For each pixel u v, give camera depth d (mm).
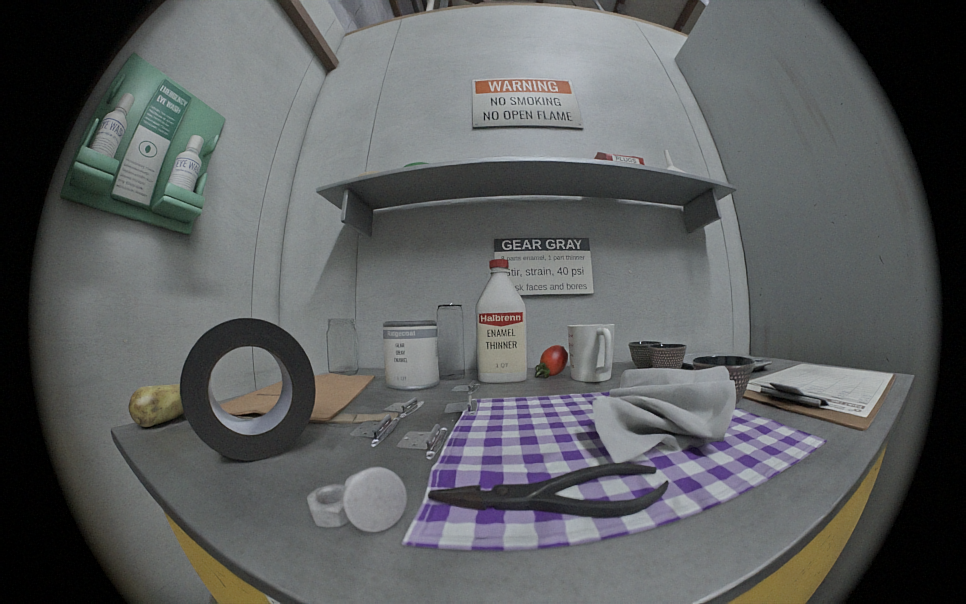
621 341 627
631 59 640
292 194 710
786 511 55
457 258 661
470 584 75
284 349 182
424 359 445
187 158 259
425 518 119
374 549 91
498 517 121
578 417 271
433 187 581
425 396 394
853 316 207
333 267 686
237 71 327
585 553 87
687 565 60
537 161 481
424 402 361
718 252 608
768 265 495
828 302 286
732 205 605
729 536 64
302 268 695
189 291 366
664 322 619
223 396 450
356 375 549
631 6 1568
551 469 168
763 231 495
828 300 286
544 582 73
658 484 125
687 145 621
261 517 89
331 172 699
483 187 596
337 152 701
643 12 1612
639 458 162
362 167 691
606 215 638
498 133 664
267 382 624
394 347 433
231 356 495
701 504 93
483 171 522
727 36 309
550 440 220
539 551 93
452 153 671
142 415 110
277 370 675
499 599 66
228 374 478
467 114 673
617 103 641
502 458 193
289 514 100
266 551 68
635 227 631
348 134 701
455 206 666
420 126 682
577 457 183
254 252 581
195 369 115
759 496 77
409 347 433
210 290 431
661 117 629
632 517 103
